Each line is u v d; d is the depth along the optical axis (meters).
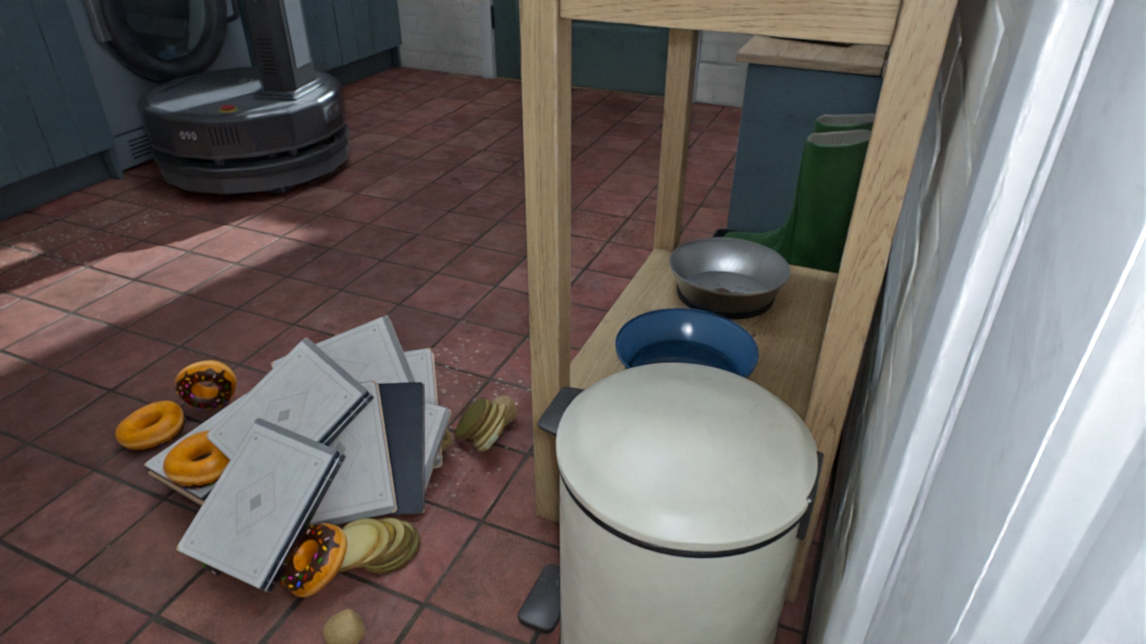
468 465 1.182
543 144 0.770
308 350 1.095
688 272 1.285
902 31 0.587
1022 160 0.257
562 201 0.813
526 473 1.167
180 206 2.039
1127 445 0.164
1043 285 0.221
